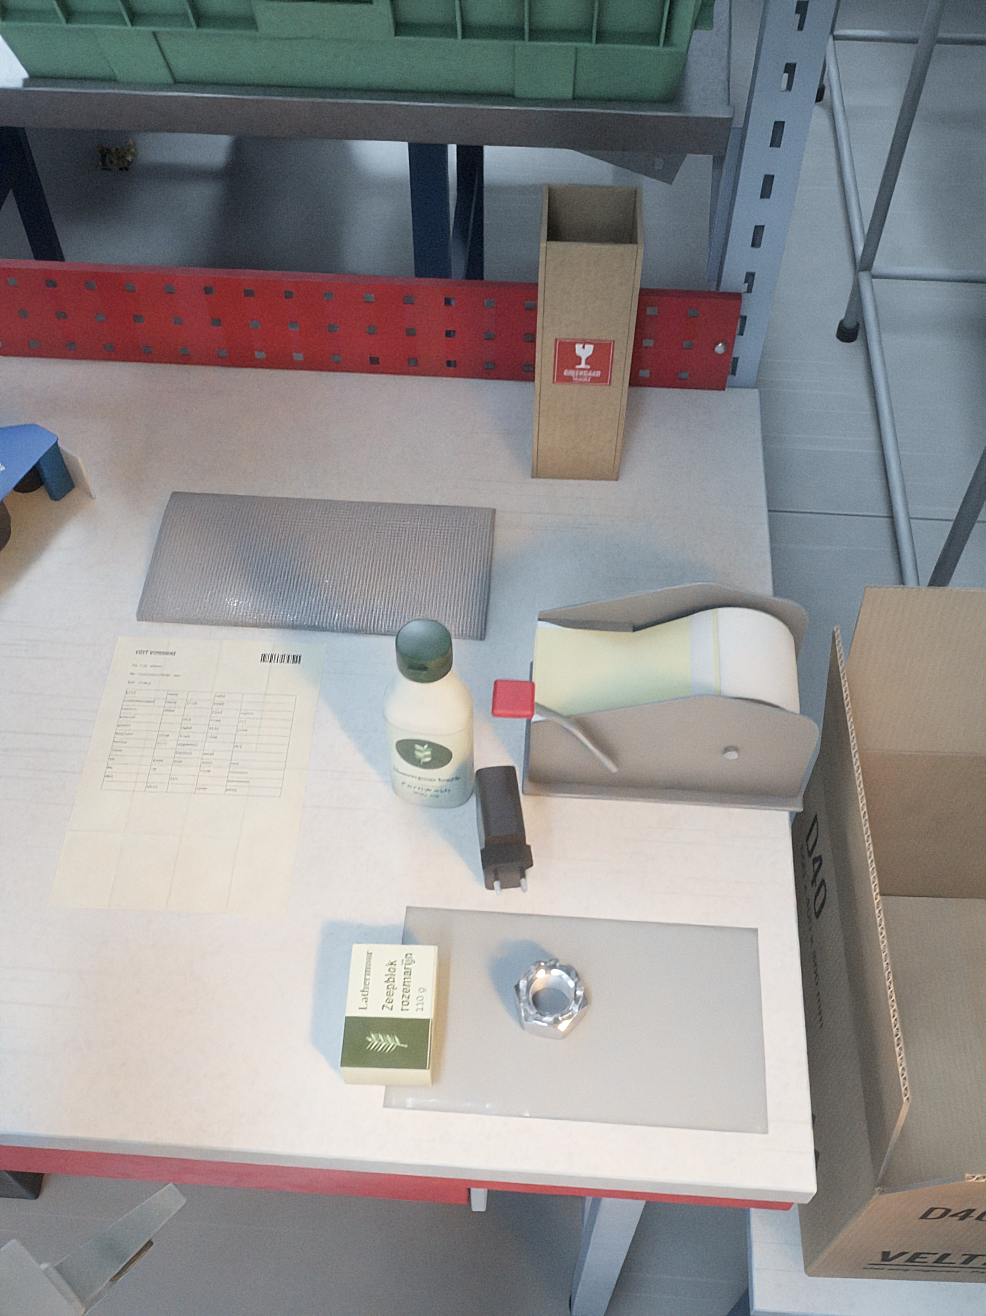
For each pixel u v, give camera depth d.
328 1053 0.919
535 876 1.000
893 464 2.270
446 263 1.898
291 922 0.977
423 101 1.121
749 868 1.004
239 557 1.186
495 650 1.125
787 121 1.088
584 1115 0.894
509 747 1.068
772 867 1.005
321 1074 0.911
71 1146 0.901
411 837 1.019
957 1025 1.378
